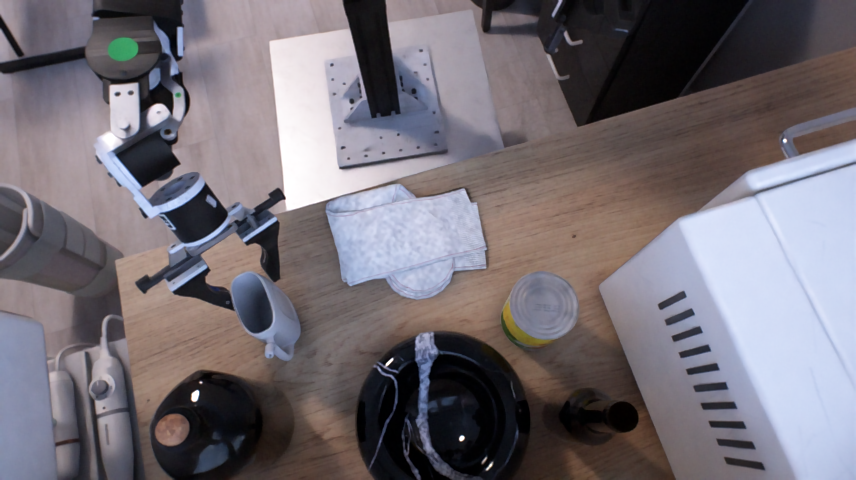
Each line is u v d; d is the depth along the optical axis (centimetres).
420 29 118.9
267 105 168.6
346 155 109.6
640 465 64.0
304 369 68.1
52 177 163.3
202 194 54.9
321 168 110.0
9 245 132.6
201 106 169.0
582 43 137.8
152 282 57.0
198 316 70.3
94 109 169.6
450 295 70.3
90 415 76.2
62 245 125.8
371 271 68.6
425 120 111.4
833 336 42.1
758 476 44.6
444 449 62.5
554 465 64.2
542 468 64.2
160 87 54.4
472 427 63.0
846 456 39.6
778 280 43.3
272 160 163.2
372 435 59.1
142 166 50.6
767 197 45.3
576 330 68.6
